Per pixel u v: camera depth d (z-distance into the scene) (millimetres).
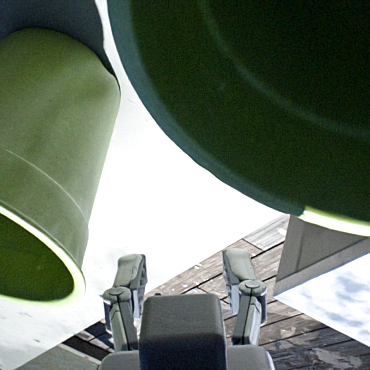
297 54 160
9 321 756
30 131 232
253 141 147
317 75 160
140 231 427
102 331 3622
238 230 383
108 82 283
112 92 286
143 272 250
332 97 158
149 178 363
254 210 357
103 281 534
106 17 261
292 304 535
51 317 682
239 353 168
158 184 365
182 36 130
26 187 216
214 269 2404
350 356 2737
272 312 2589
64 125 246
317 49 164
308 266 504
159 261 461
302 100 156
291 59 158
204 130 139
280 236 2026
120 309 215
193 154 140
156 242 434
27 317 714
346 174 150
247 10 150
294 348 2872
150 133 323
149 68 122
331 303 509
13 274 293
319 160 152
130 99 304
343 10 172
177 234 414
